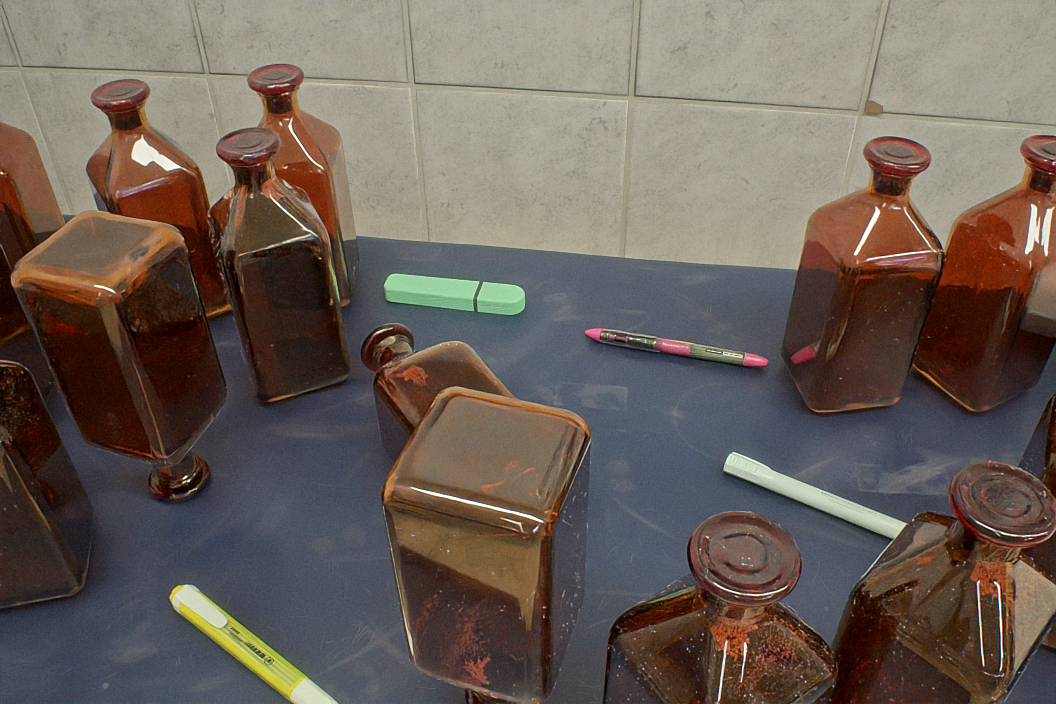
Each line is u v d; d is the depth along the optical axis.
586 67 0.825
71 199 1.008
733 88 0.816
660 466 0.626
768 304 0.760
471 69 0.842
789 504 0.597
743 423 0.654
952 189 0.844
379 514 0.595
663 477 0.618
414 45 0.836
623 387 0.684
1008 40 0.751
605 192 0.903
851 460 0.626
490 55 0.831
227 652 0.517
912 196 0.855
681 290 0.778
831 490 0.606
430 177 0.922
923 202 0.857
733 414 0.661
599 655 0.515
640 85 0.828
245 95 0.894
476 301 0.748
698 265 0.806
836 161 0.845
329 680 0.504
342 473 0.623
